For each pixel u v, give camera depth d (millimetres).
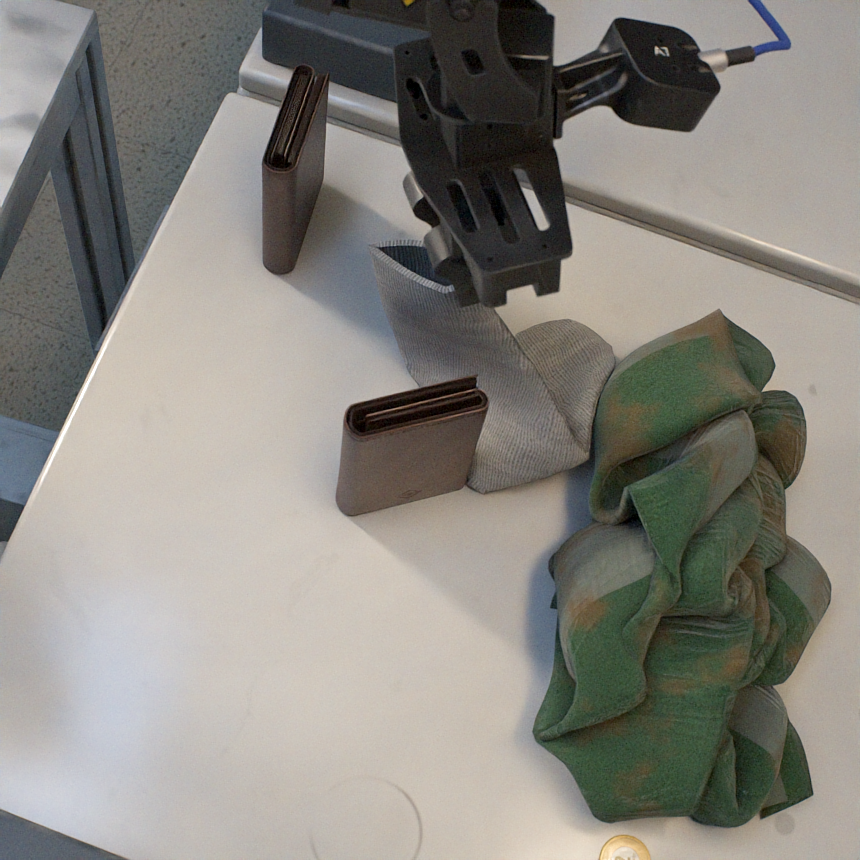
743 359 836
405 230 913
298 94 816
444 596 817
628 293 909
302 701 785
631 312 904
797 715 806
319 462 843
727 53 668
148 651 788
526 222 641
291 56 943
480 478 831
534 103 605
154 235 991
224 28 2107
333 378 866
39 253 1926
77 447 833
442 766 777
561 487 851
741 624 753
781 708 775
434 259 688
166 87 2055
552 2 1001
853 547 852
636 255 921
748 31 1008
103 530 814
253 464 839
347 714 784
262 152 928
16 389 1842
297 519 828
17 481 1632
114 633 790
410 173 714
